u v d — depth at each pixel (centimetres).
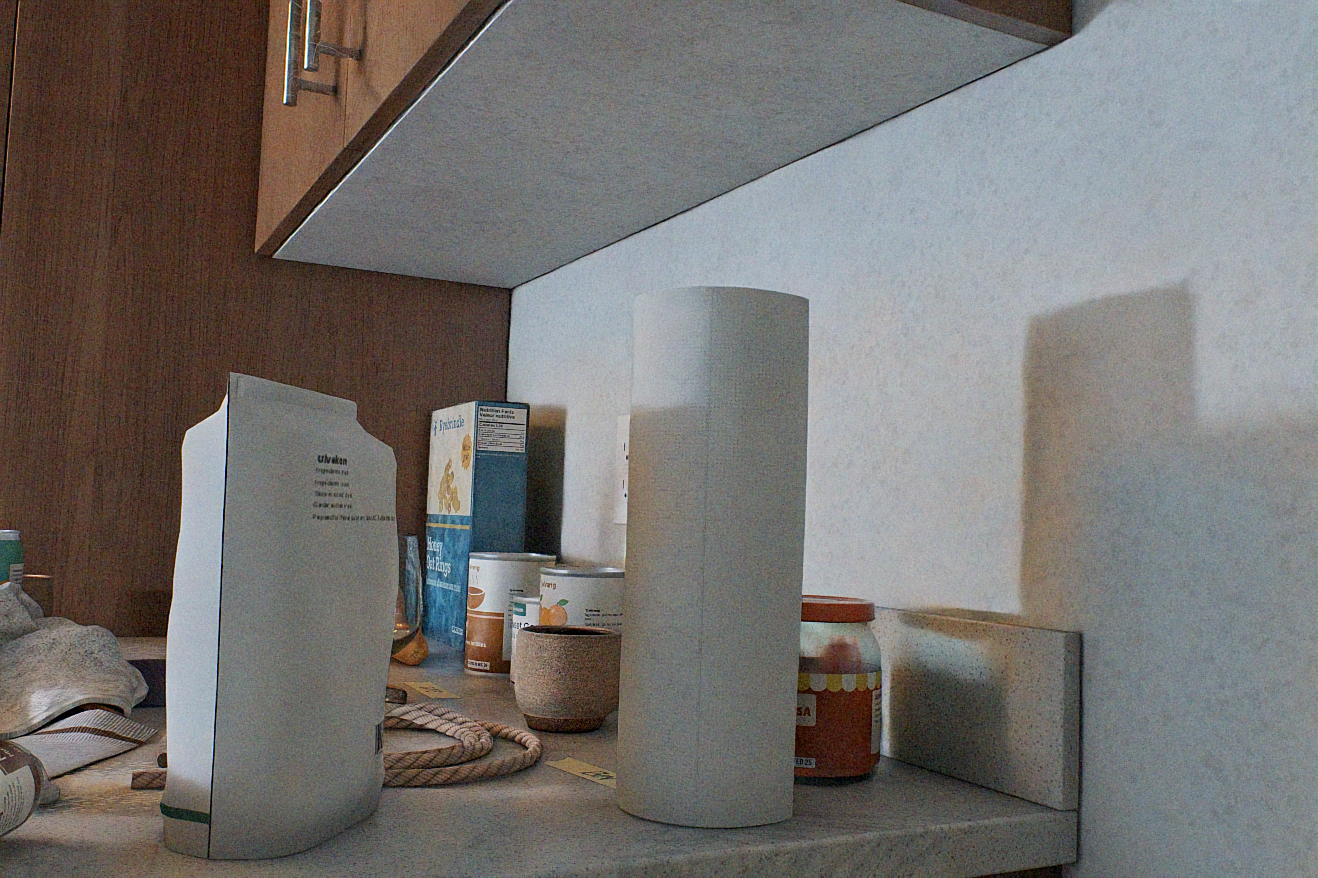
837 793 68.1
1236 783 58.0
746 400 61.0
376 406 147.4
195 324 138.0
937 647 75.4
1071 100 70.5
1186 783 60.5
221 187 140.0
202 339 138.2
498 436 132.7
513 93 83.4
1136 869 62.8
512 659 104.4
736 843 56.8
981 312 76.2
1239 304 59.5
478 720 82.7
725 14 69.1
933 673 75.6
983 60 74.5
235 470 52.2
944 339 79.2
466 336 153.4
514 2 68.5
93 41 134.2
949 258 79.3
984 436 75.2
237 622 51.8
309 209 119.0
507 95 83.9
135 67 136.2
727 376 60.9
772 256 99.2
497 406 132.9
